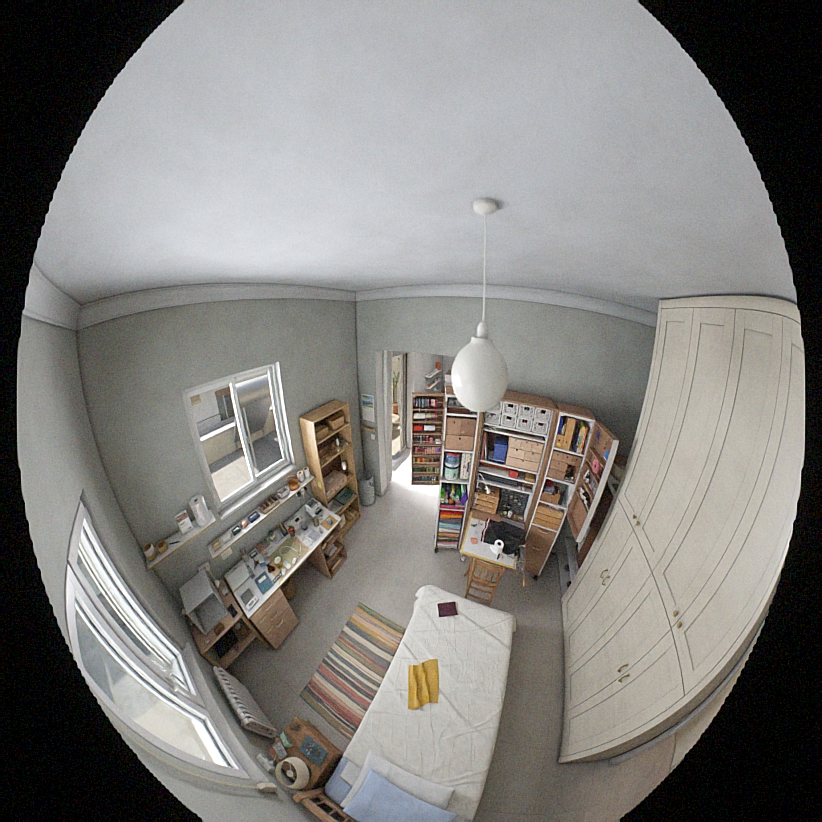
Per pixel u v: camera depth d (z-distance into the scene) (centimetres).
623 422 183.3
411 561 277.0
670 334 84.9
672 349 83.4
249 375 188.6
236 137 23.9
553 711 92.6
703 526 39.8
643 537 91.3
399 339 299.2
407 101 26.5
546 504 214.3
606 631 93.8
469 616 167.0
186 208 36.1
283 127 27.1
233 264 101.3
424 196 64.8
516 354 232.7
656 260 53.2
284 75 15.6
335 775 49.5
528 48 11.3
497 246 106.6
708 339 47.6
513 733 87.8
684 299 65.6
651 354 150.1
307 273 166.5
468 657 133.0
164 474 102.4
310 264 141.5
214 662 86.5
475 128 32.1
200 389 138.1
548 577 229.3
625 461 169.7
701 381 55.2
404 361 499.5
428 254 135.4
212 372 141.7
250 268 118.8
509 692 122.8
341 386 316.2
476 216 76.1
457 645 143.6
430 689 112.1
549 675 125.1
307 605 204.0
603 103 13.5
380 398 354.8
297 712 100.9
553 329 205.3
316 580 236.7
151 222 29.8
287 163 39.0
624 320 160.8
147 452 88.8
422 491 413.9
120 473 65.0
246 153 29.8
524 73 16.0
